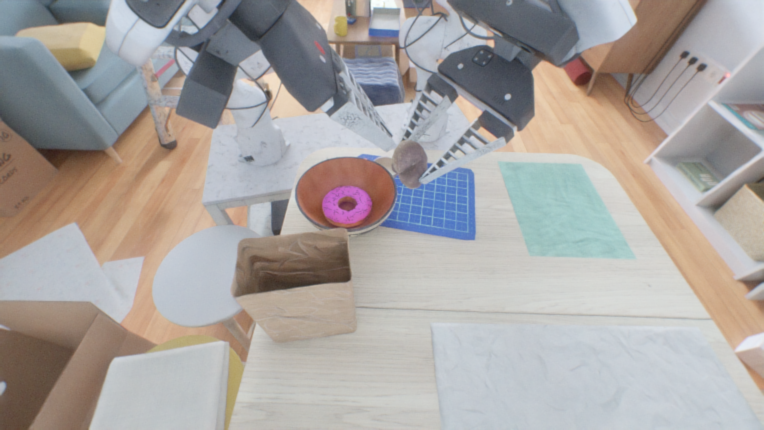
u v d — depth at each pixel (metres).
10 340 0.866
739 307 1.296
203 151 1.878
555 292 0.551
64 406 0.669
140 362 0.679
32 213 1.559
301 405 0.436
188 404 0.632
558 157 0.789
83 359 0.707
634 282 0.565
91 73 1.609
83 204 1.601
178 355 0.689
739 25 1.673
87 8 1.844
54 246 1.429
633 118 2.164
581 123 2.117
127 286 1.309
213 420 0.618
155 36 0.155
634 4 1.858
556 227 0.643
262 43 0.205
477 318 0.519
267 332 0.437
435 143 1.103
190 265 0.890
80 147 1.633
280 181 0.972
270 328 0.426
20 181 1.555
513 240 0.622
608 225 0.649
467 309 0.528
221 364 0.684
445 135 1.133
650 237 0.631
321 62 0.212
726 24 1.736
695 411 0.433
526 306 0.533
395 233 0.629
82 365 0.706
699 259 1.442
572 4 0.253
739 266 1.364
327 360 0.474
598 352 0.481
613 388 0.450
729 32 1.720
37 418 0.604
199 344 0.754
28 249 1.419
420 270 0.575
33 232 1.486
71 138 1.584
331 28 2.034
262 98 0.888
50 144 1.622
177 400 0.639
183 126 2.034
